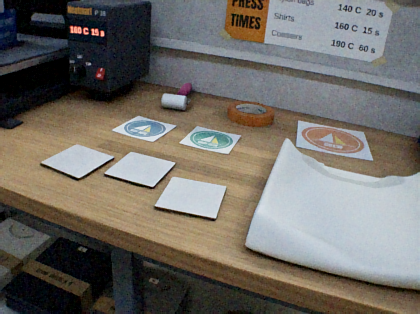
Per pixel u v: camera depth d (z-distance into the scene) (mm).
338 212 581
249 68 1036
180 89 1031
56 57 898
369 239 520
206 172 681
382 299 430
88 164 656
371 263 457
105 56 873
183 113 940
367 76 916
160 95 1053
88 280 1130
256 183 660
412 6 831
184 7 1030
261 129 889
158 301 1112
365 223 559
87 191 590
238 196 618
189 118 912
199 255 483
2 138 731
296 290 450
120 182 624
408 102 920
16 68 784
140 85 1125
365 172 734
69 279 1122
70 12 859
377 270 437
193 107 986
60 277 1125
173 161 707
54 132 777
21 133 759
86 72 910
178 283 1187
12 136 743
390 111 946
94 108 922
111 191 597
